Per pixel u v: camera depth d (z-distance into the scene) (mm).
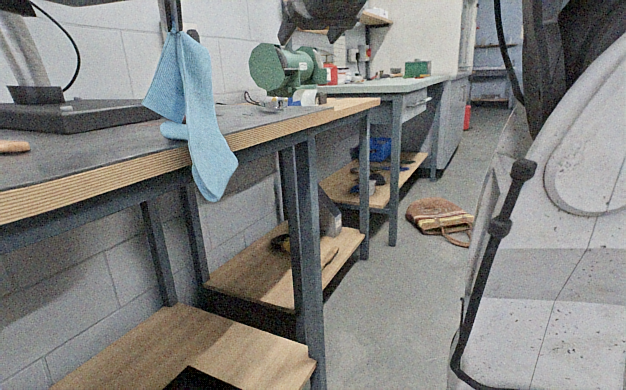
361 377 1172
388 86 1719
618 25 203
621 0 213
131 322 1255
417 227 2244
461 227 2193
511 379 316
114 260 1171
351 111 1330
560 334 287
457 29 2744
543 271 259
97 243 1112
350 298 1574
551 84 234
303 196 876
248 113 753
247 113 753
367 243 1851
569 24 237
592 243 230
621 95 193
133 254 1234
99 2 707
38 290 980
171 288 1303
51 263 998
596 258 236
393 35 2964
